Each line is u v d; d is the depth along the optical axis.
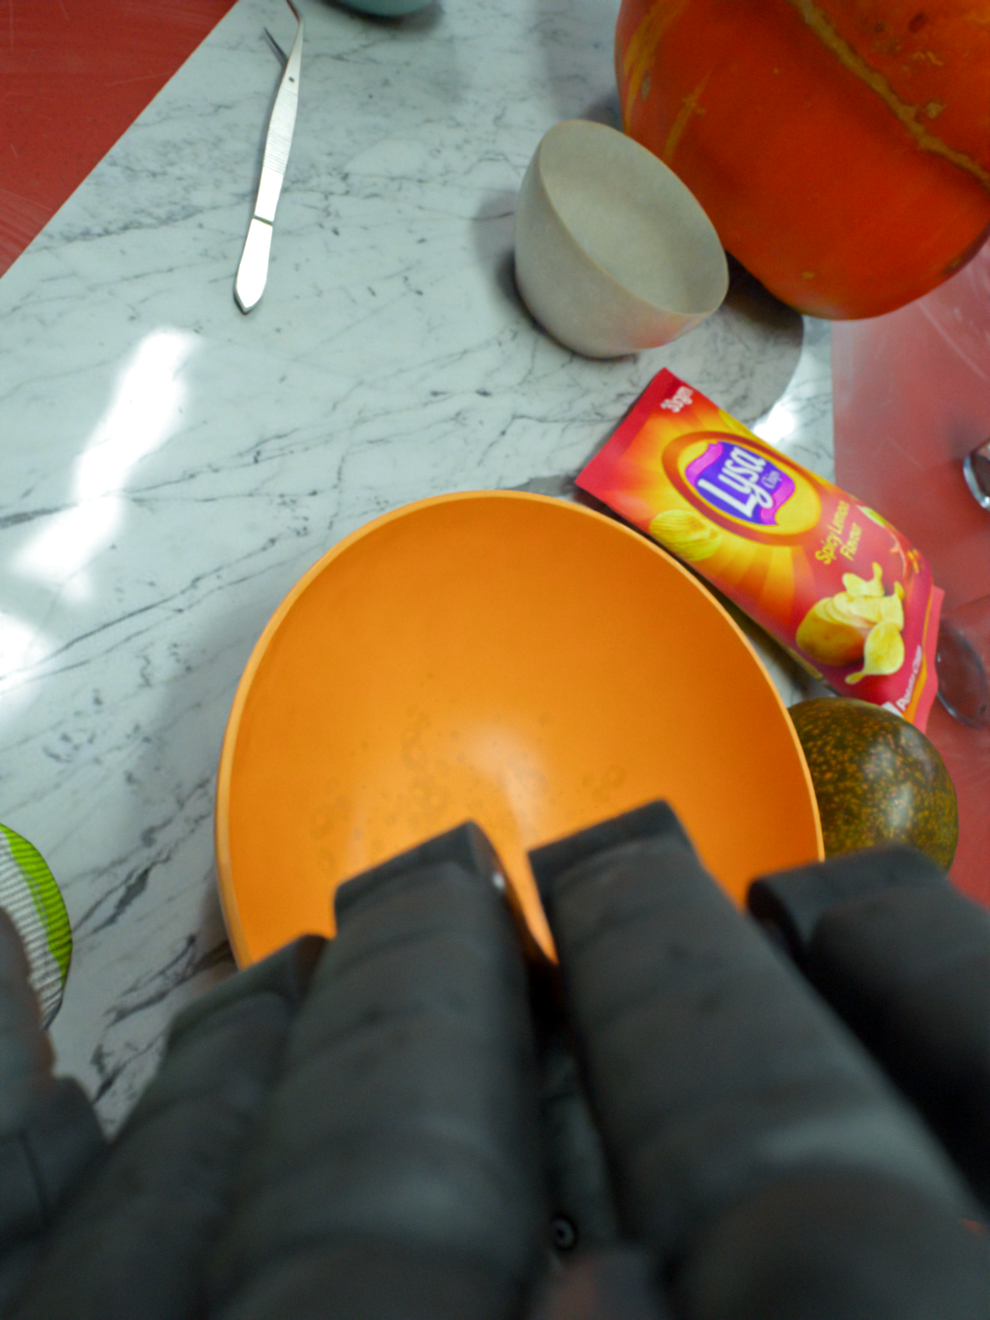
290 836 0.178
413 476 0.260
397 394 0.268
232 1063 0.057
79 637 0.189
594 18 0.447
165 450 0.217
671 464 0.306
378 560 0.173
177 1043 0.070
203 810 0.190
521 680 0.228
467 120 0.346
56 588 0.190
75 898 0.170
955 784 0.366
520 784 0.231
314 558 0.230
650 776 0.227
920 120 0.283
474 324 0.301
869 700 0.294
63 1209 0.057
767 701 0.203
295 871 0.177
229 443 0.228
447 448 0.272
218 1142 0.050
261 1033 0.062
